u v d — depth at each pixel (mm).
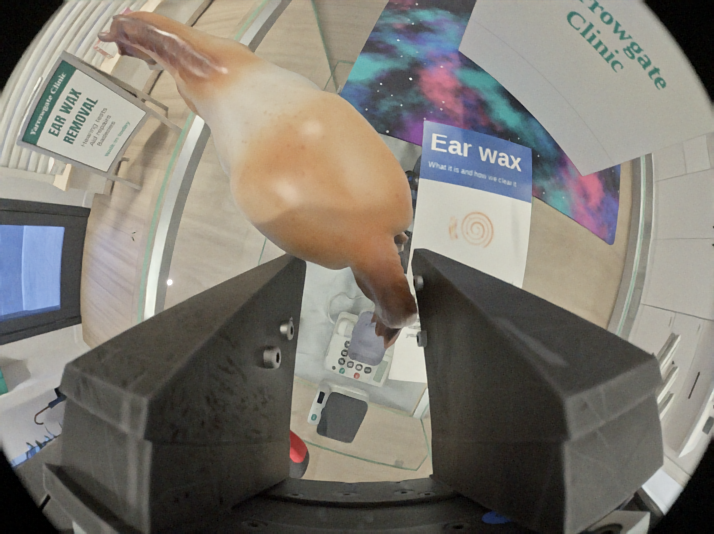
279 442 62
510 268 176
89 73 441
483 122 169
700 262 388
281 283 76
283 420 67
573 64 88
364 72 174
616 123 92
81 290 1340
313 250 74
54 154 542
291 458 176
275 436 59
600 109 97
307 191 63
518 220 172
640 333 740
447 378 60
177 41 50
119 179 1021
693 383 291
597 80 81
